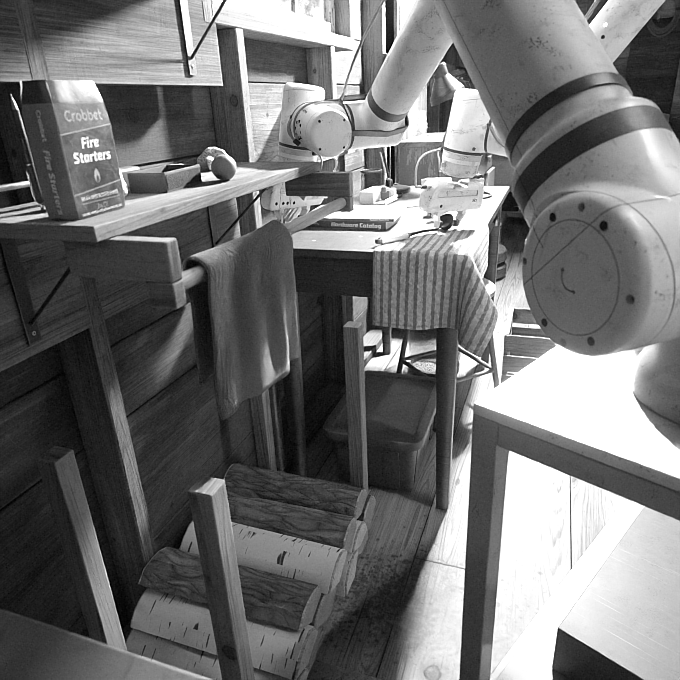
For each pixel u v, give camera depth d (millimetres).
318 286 1494
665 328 499
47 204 672
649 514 1208
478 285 1282
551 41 574
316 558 1160
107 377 1012
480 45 624
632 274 468
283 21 1505
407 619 1290
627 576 1058
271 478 1401
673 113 4608
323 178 1187
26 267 835
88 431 1069
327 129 1207
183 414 1396
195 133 1336
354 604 1335
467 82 3354
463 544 1498
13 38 782
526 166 573
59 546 1061
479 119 1333
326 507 1330
